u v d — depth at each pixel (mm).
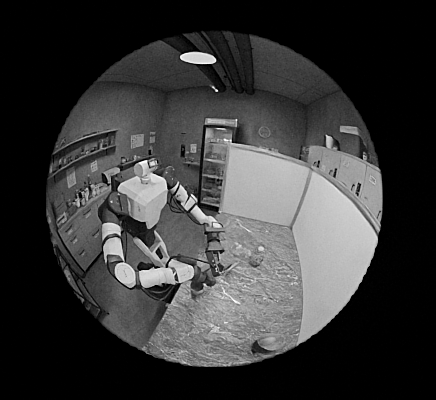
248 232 1201
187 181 3428
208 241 842
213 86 1251
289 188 1147
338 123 736
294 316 370
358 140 294
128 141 2026
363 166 271
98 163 1423
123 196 437
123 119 1610
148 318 711
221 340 303
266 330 334
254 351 167
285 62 490
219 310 518
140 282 309
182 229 2265
